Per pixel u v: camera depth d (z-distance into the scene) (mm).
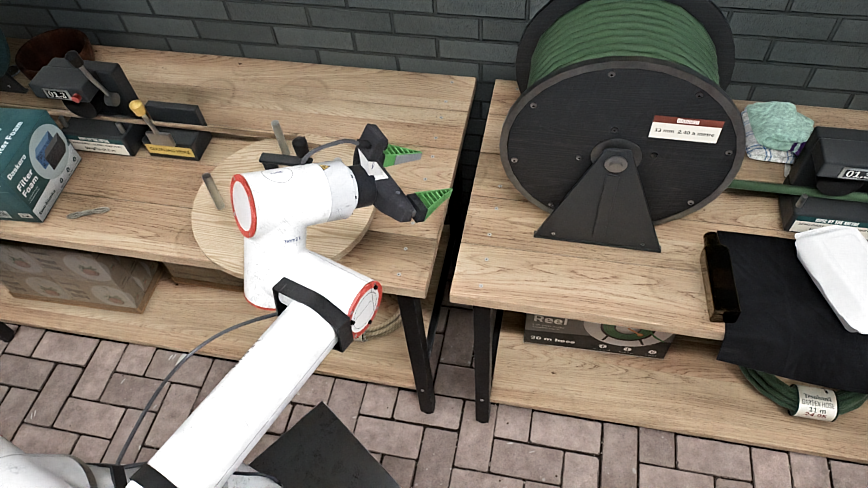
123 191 1495
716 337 1218
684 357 1817
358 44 1660
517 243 1347
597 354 1837
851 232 1233
